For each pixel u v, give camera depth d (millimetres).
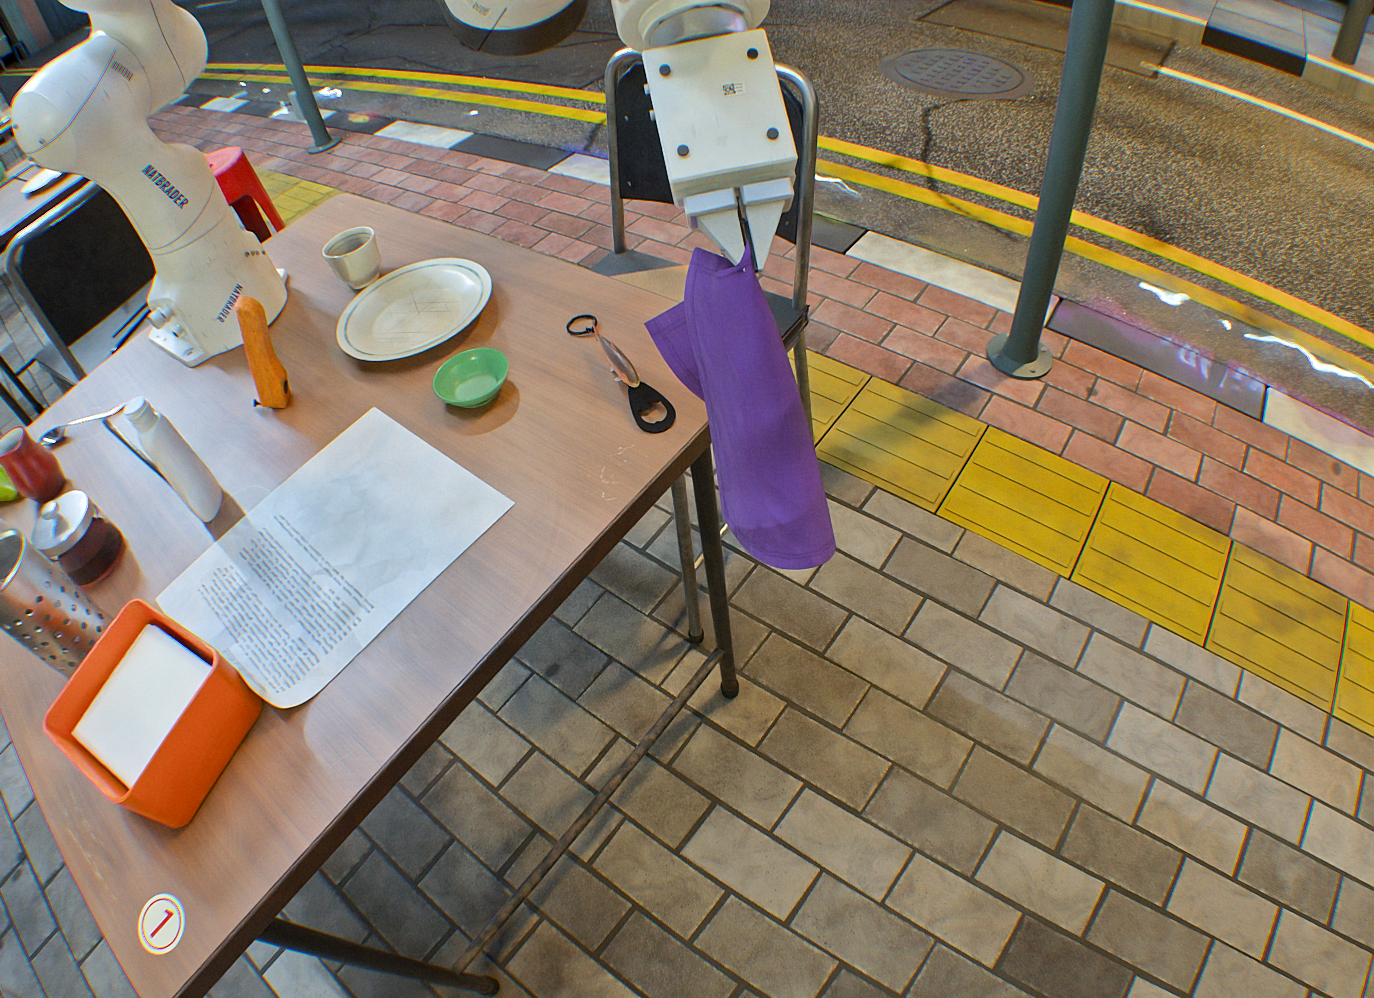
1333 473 1425
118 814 448
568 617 1408
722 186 375
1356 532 1321
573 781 1205
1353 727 1065
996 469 1531
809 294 1961
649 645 1355
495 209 2452
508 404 679
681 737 1238
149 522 635
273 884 417
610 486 605
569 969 1007
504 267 829
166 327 829
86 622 505
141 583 588
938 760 1164
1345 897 887
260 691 483
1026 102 2724
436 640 528
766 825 1131
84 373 1286
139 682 462
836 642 1324
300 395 726
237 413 722
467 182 2625
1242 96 2836
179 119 4107
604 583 1449
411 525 598
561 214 2369
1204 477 1462
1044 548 1396
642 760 1219
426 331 761
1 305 2764
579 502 597
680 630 1371
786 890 1060
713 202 370
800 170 1020
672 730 1248
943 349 1781
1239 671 1176
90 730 438
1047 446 1559
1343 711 1088
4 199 1511
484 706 1307
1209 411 1579
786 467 446
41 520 564
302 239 955
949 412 1650
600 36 3653
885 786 1148
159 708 448
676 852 1117
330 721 492
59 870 1109
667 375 682
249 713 482
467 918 1065
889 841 1090
